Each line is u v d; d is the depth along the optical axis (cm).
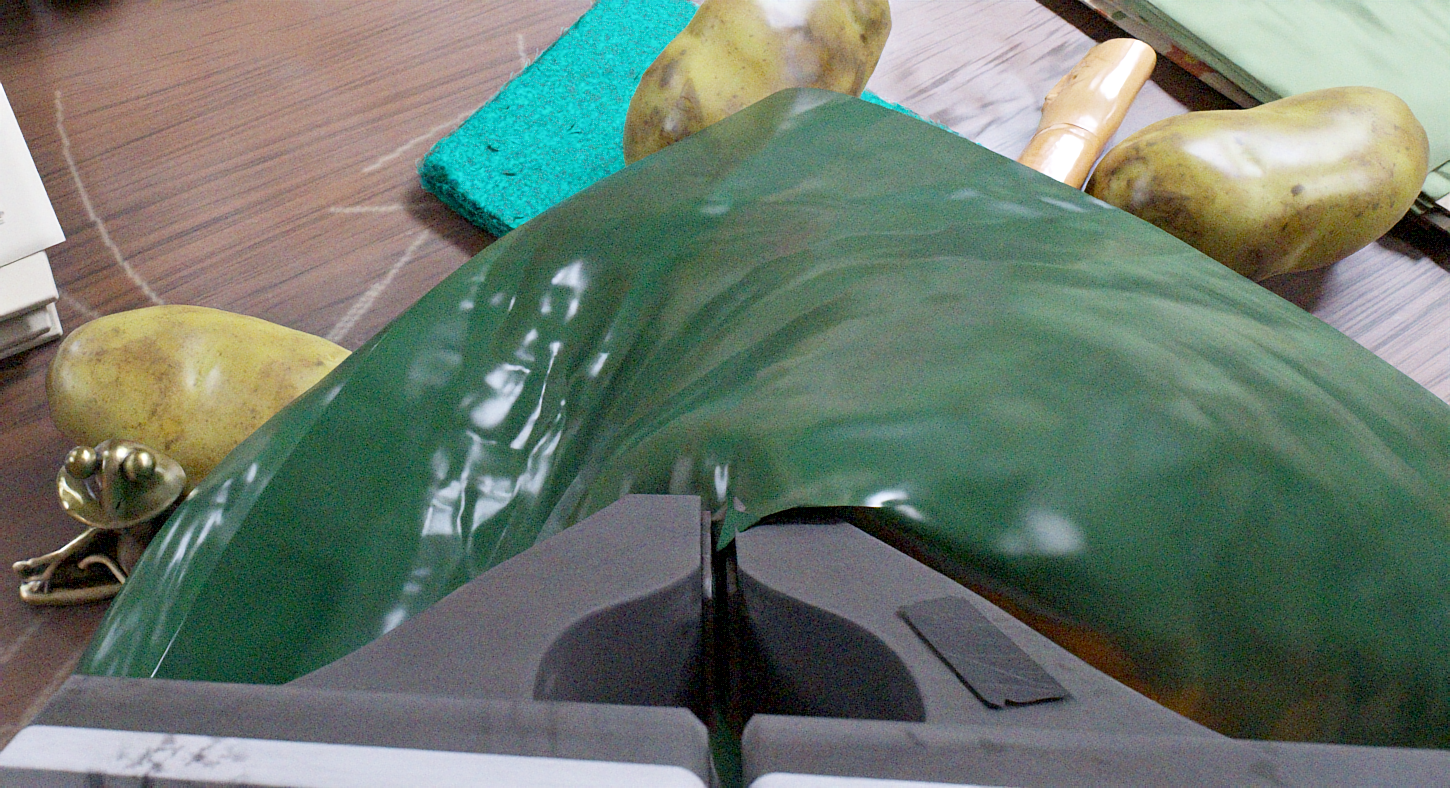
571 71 43.7
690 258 26.8
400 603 25.0
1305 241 35.2
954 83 44.5
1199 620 14.8
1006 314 19.2
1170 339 19.2
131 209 41.1
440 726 7.6
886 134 30.6
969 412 15.2
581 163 40.8
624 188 30.7
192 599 25.3
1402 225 39.8
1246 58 42.7
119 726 7.7
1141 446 15.7
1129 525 14.7
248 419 30.2
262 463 27.0
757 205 27.8
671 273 26.6
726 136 31.9
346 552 25.6
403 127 43.4
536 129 41.8
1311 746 7.0
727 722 12.9
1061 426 15.5
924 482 13.6
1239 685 15.0
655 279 26.8
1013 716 9.1
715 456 14.8
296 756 7.3
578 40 44.8
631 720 7.5
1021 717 9.1
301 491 26.3
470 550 25.1
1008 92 44.1
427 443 26.8
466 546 25.2
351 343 37.4
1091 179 38.3
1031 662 9.8
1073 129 38.9
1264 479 16.3
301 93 44.6
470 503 25.8
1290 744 7.0
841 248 23.6
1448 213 38.4
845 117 31.7
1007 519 13.8
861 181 28.1
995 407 15.4
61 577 31.9
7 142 39.8
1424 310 37.6
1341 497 16.7
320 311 38.2
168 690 8.1
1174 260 24.2
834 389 15.9
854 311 19.6
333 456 26.8
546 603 11.3
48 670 31.0
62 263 39.6
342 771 7.2
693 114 35.9
